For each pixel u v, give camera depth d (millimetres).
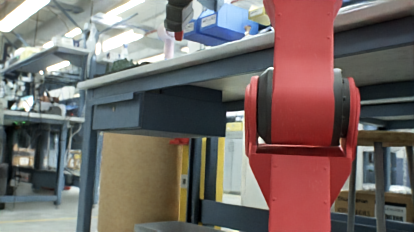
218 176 2776
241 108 2197
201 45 2764
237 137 6644
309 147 819
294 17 767
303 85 724
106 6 7849
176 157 2847
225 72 1315
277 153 775
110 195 2725
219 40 2249
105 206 2745
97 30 4416
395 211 1991
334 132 722
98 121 1928
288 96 722
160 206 2724
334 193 760
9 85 4489
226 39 2263
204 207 2392
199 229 2103
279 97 724
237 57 1280
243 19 2111
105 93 1942
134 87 1742
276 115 725
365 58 1253
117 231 2669
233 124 6844
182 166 2827
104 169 2805
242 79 1661
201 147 2455
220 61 1339
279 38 762
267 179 778
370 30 950
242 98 2162
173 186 2812
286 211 730
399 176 4095
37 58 4455
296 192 738
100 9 8009
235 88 1874
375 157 1112
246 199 2728
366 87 1666
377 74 1460
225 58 1322
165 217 2745
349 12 953
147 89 1662
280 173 754
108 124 1848
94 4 7920
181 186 2740
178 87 1786
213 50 1311
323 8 761
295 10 769
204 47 2778
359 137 1101
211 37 2200
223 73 1322
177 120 1772
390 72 1421
